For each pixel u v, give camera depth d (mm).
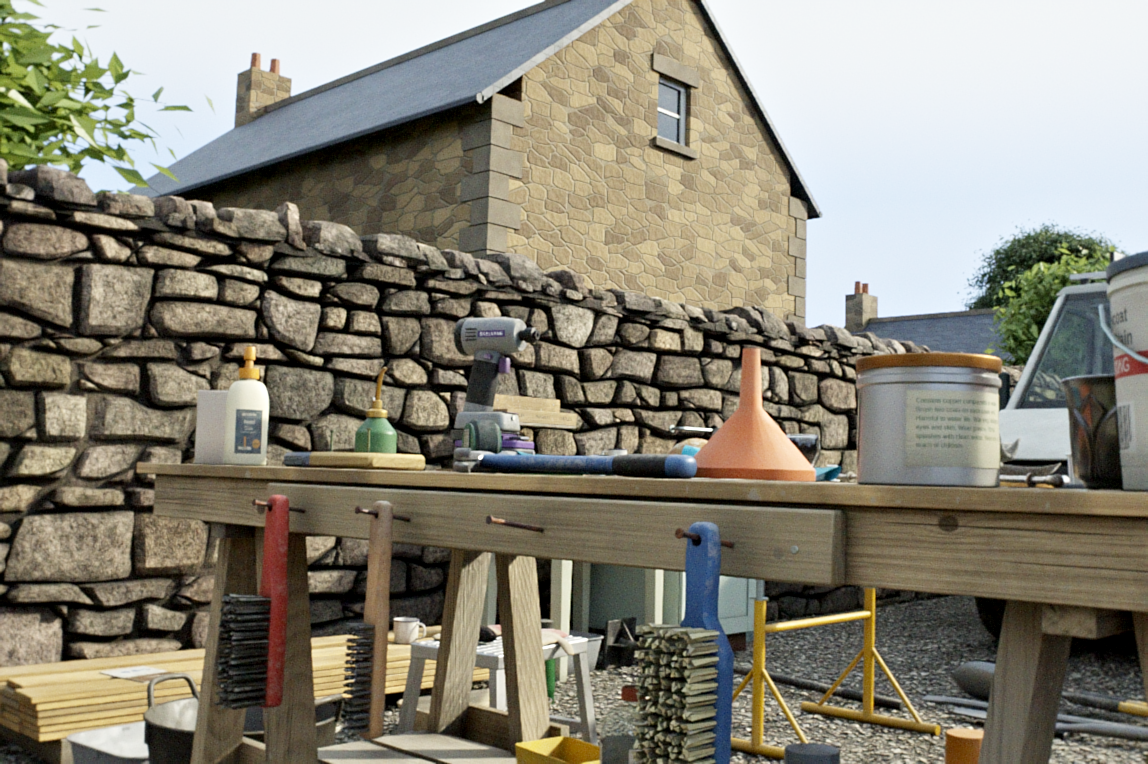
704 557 1017
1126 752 3376
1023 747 938
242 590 1853
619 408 5613
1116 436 1103
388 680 3678
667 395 5874
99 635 3707
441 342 4782
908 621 6585
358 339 4490
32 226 3588
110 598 3730
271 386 4192
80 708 2957
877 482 1040
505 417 1832
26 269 3551
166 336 3933
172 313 3917
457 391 4871
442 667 2207
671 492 1131
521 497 1261
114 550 3732
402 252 4639
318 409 4321
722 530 1069
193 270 4043
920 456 1015
